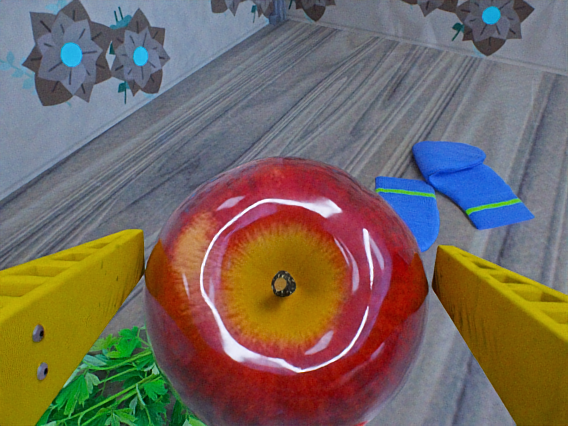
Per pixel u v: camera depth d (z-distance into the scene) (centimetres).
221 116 65.5
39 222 50.8
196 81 73.6
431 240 45.7
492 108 64.2
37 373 6.4
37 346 6.4
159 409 31.7
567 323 7.0
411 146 58.3
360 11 82.0
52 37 52.3
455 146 56.2
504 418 33.4
